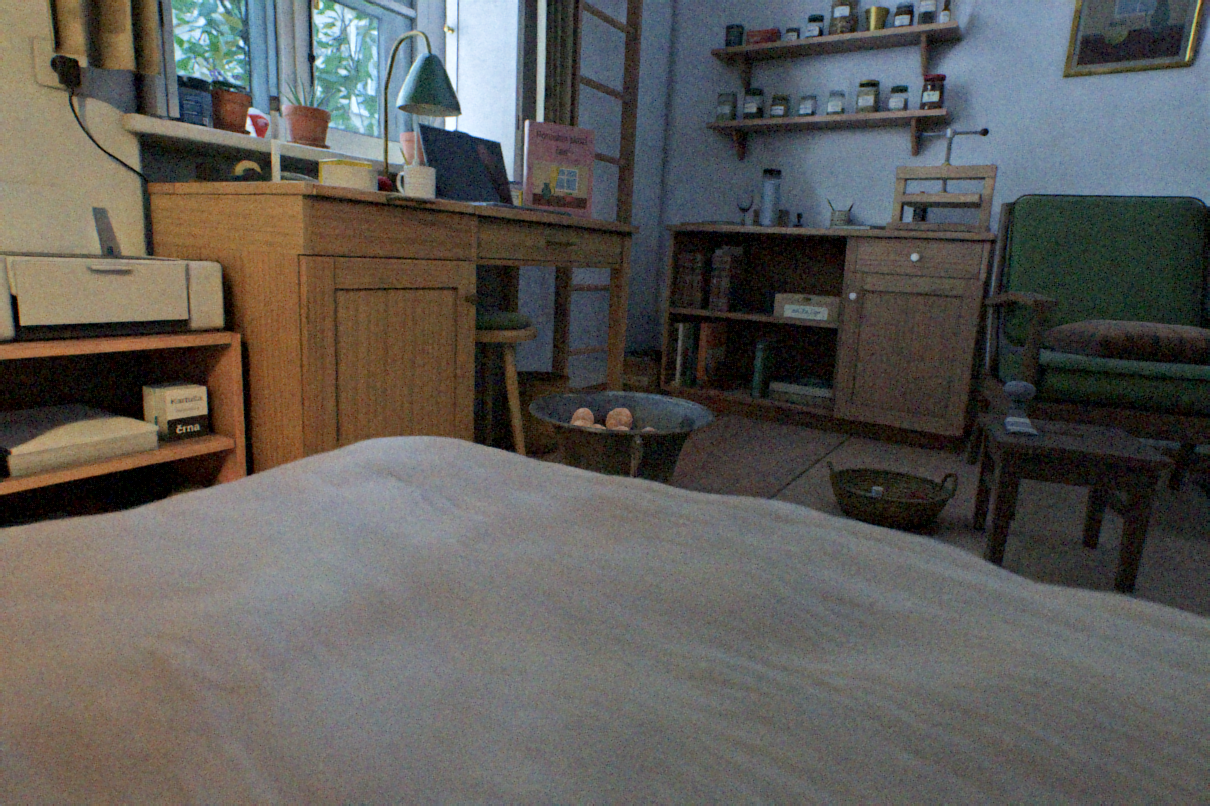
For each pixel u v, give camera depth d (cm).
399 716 16.1
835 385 274.9
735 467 224.6
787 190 314.7
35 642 19.4
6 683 17.7
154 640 18.7
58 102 137.1
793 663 22.2
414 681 17.6
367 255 139.1
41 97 134.9
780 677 20.9
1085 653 23.8
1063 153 259.9
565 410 149.6
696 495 40.0
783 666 21.9
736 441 257.7
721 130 318.9
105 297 118.2
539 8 235.6
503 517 32.4
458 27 244.4
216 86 165.5
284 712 16.3
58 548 26.4
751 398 294.6
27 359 136.5
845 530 35.1
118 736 15.6
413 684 17.5
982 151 273.2
